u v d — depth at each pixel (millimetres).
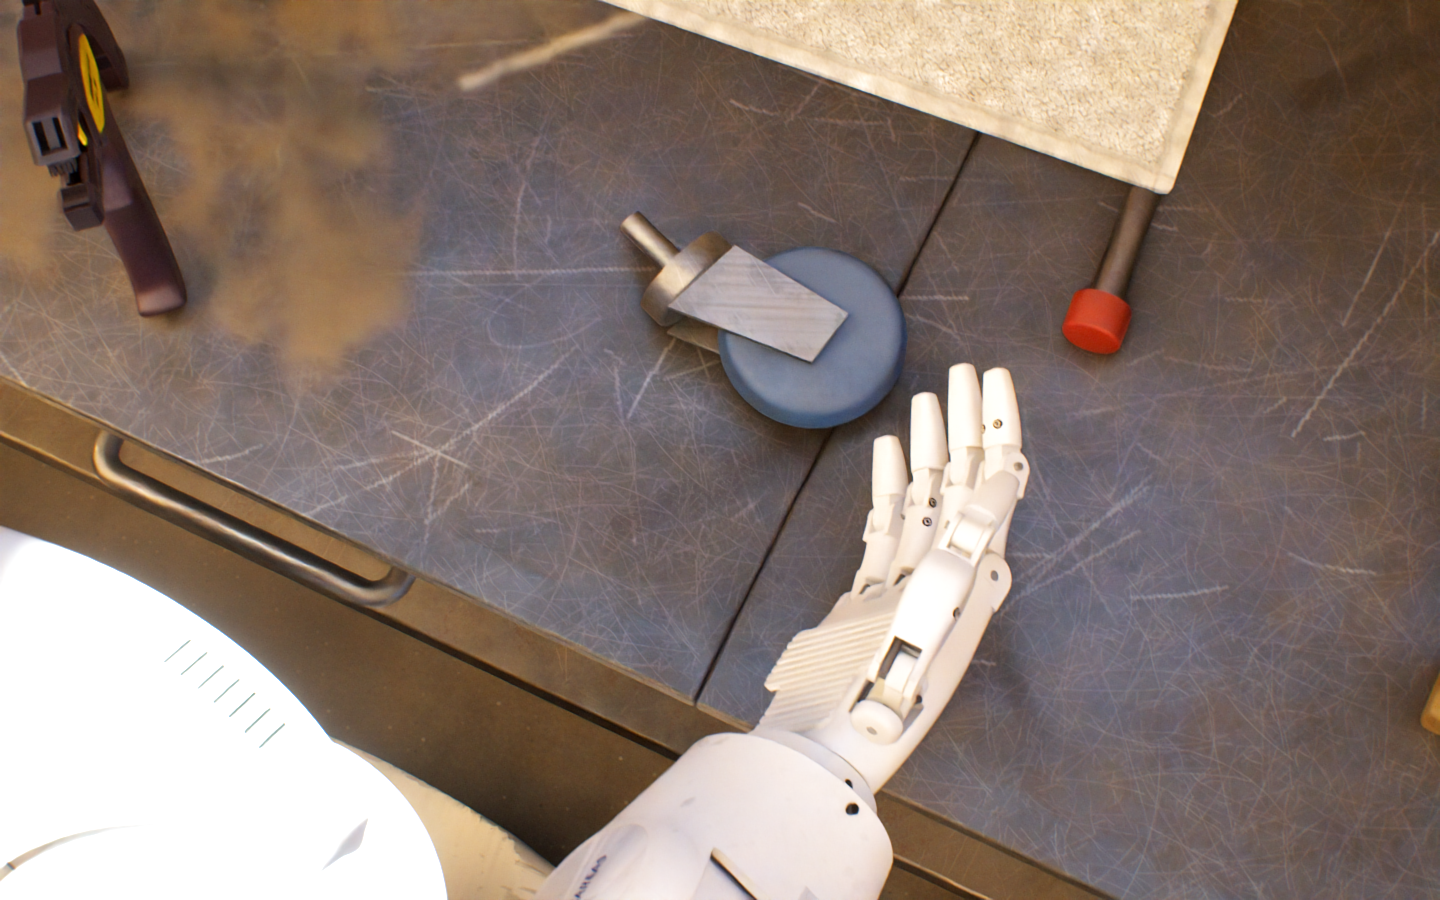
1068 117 1266
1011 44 1275
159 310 1238
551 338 1247
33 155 1075
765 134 1271
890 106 1273
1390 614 1209
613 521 1225
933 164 1266
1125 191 1261
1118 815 1188
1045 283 1250
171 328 1251
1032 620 1211
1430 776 1191
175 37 1287
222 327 1251
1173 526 1221
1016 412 1141
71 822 688
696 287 1210
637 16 1286
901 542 1159
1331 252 1252
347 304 1252
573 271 1255
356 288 1254
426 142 1272
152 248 1221
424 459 1233
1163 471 1227
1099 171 1262
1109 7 1279
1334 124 1268
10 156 1273
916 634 1049
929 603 1047
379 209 1264
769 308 1209
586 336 1247
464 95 1278
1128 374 1239
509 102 1276
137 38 1287
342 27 1287
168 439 1237
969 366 1162
